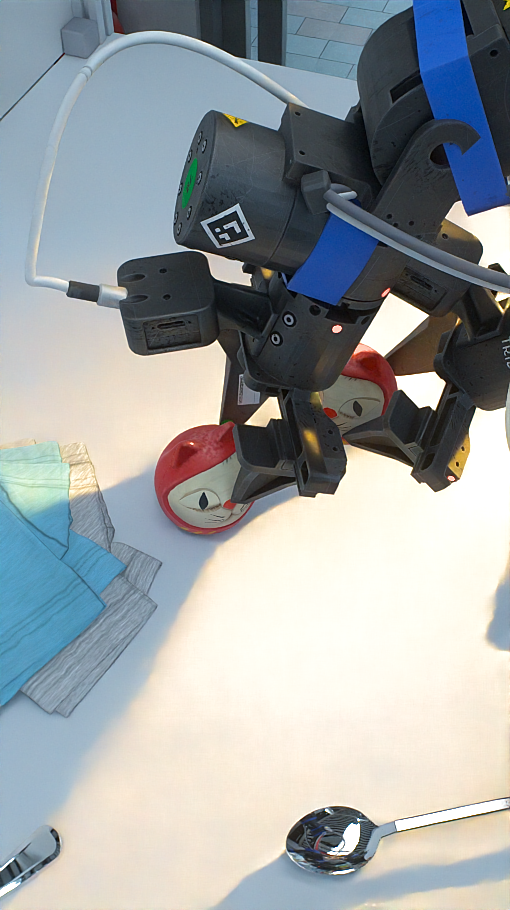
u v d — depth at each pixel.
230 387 0.583
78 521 0.604
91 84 0.942
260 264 0.447
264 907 0.477
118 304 0.468
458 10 0.380
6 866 0.487
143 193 0.834
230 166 0.410
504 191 0.398
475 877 0.485
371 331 0.727
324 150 0.419
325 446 0.499
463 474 0.642
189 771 0.519
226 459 0.569
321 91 0.931
